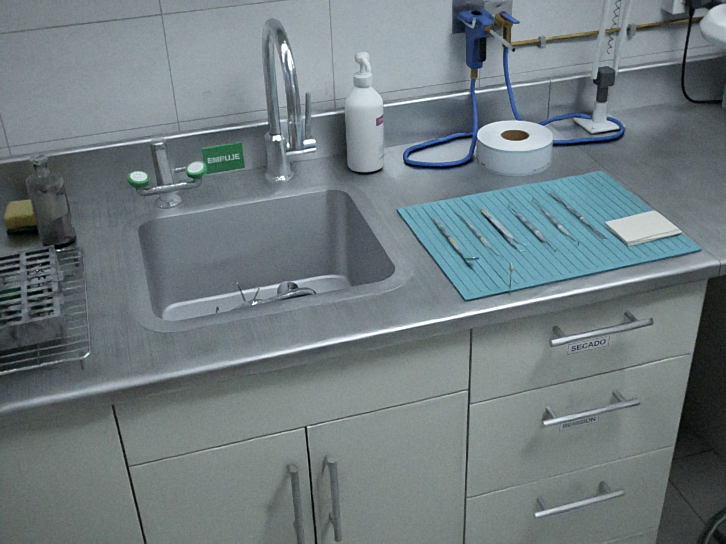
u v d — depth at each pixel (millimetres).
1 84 1548
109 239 1513
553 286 1345
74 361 1231
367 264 1556
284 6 1622
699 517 2120
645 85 1888
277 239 1651
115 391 1184
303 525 1443
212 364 1215
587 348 1426
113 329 1292
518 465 1519
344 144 1755
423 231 1488
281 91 1701
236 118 1702
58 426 1212
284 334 1267
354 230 1611
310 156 1747
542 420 1481
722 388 2217
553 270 1375
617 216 1509
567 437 1520
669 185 1606
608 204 1543
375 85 1750
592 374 1460
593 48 1848
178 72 1626
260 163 1724
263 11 1615
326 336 1259
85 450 1245
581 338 1359
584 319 1393
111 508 1310
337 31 1673
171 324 1294
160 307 1619
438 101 1767
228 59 1641
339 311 1310
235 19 1608
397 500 1477
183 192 1651
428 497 1495
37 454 1225
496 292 1330
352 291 1350
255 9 1609
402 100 1752
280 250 1663
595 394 1486
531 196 1581
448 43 1750
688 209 1529
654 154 1715
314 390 1309
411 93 1781
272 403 1299
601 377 1470
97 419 1225
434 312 1299
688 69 1899
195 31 1598
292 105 1414
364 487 1439
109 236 1522
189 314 1625
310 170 1710
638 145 1751
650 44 1883
